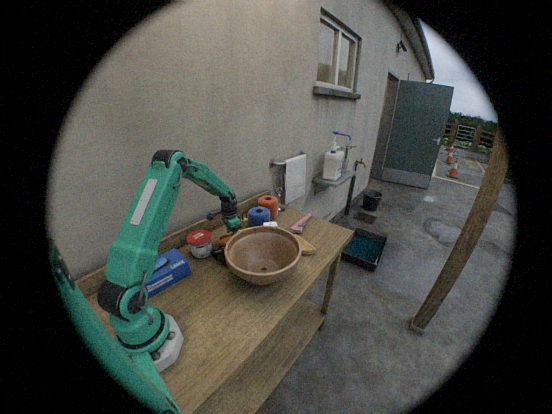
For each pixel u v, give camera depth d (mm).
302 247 912
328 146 1942
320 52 2807
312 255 910
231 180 1112
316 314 1393
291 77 1232
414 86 3454
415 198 3683
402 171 4185
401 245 2422
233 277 786
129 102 626
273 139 1284
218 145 978
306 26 1180
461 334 1373
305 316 1379
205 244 848
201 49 754
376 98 2719
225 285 751
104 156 619
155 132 731
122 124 633
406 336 1419
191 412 398
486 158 8079
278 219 1179
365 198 3143
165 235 896
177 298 688
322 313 1401
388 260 2185
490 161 884
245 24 860
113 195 678
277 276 650
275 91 1164
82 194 594
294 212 1258
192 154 885
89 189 609
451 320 1501
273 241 877
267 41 994
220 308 664
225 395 941
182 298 690
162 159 488
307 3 1112
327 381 1174
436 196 3807
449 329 1431
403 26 2857
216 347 548
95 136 577
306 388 1140
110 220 692
